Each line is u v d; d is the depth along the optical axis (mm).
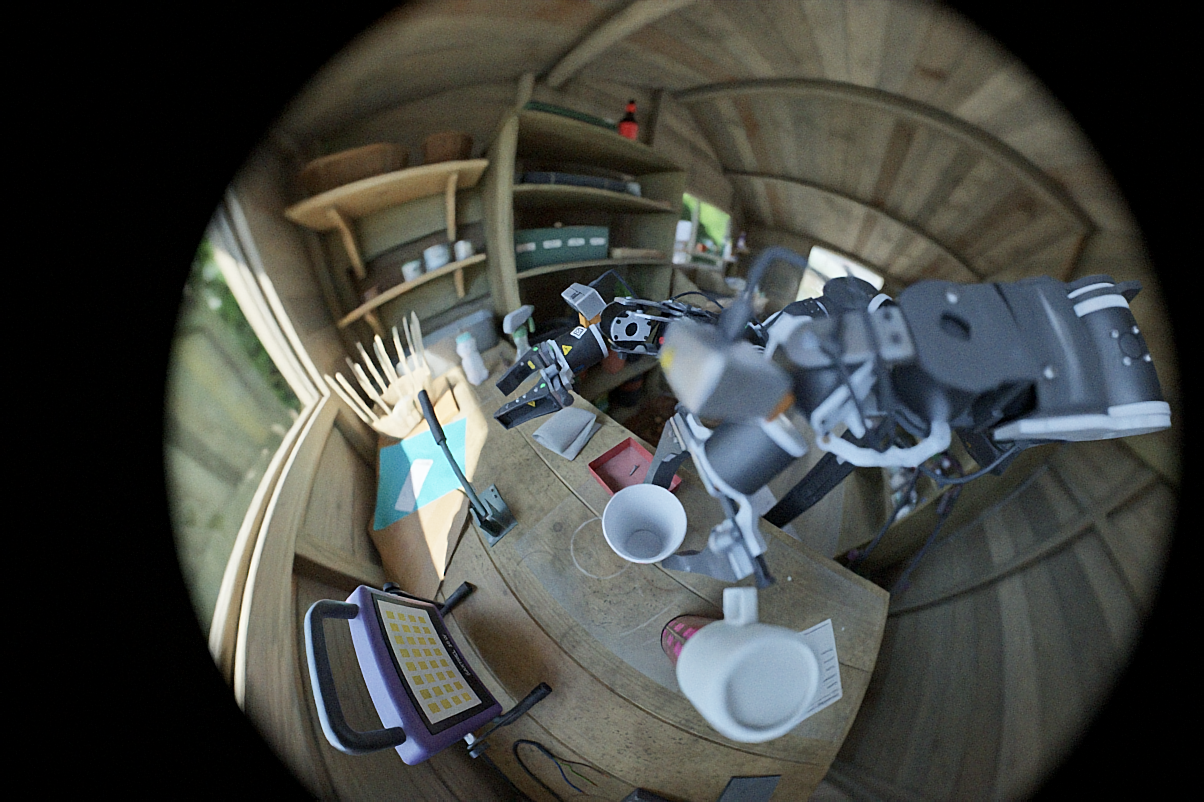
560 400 204
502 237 356
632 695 132
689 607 223
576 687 126
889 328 61
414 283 249
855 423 107
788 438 112
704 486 353
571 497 305
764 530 308
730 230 1643
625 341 262
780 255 58
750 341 325
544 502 290
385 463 208
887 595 212
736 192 1297
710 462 142
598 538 270
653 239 917
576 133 210
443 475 264
